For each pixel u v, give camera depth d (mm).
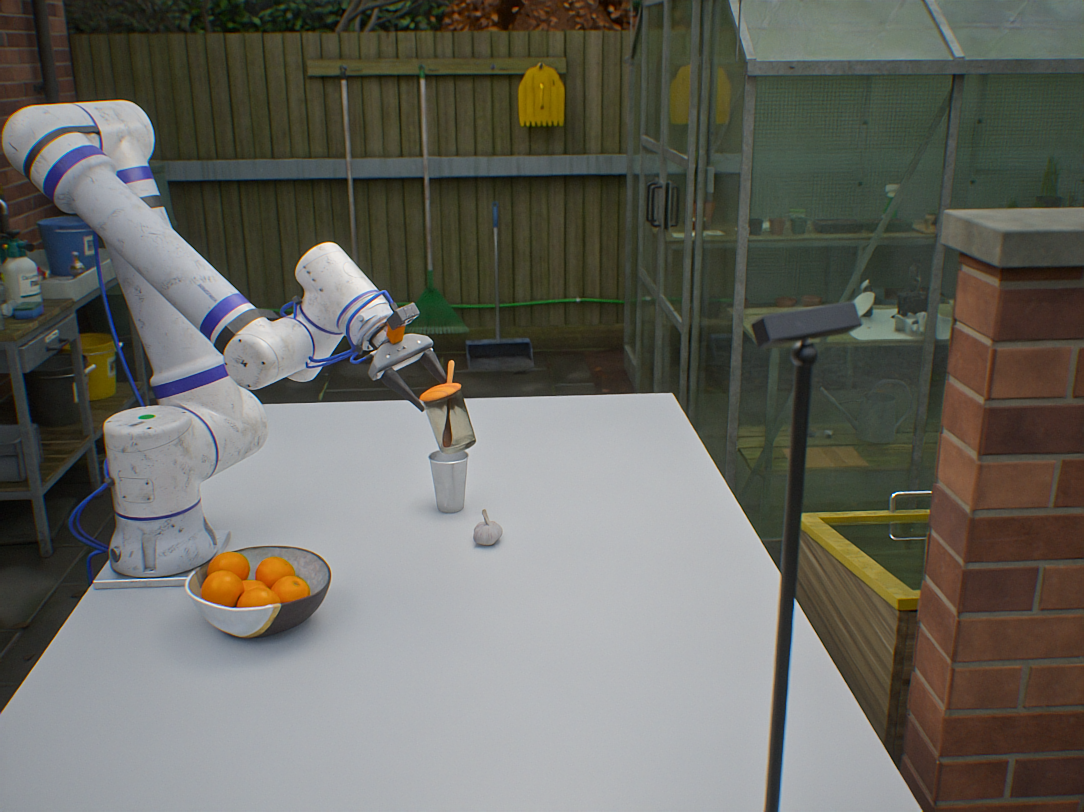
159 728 1579
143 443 1934
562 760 1500
